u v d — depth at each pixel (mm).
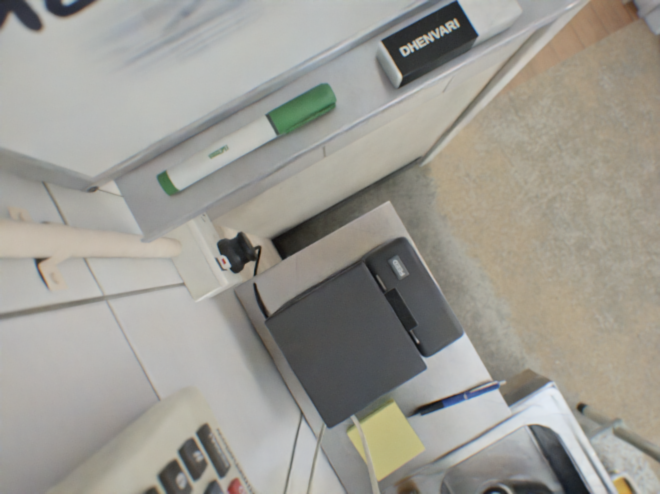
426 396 610
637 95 1654
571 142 1644
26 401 190
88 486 151
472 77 756
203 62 247
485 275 1617
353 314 488
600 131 1646
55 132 234
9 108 198
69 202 316
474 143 1642
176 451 209
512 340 1606
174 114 285
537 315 1611
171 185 306
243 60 267
